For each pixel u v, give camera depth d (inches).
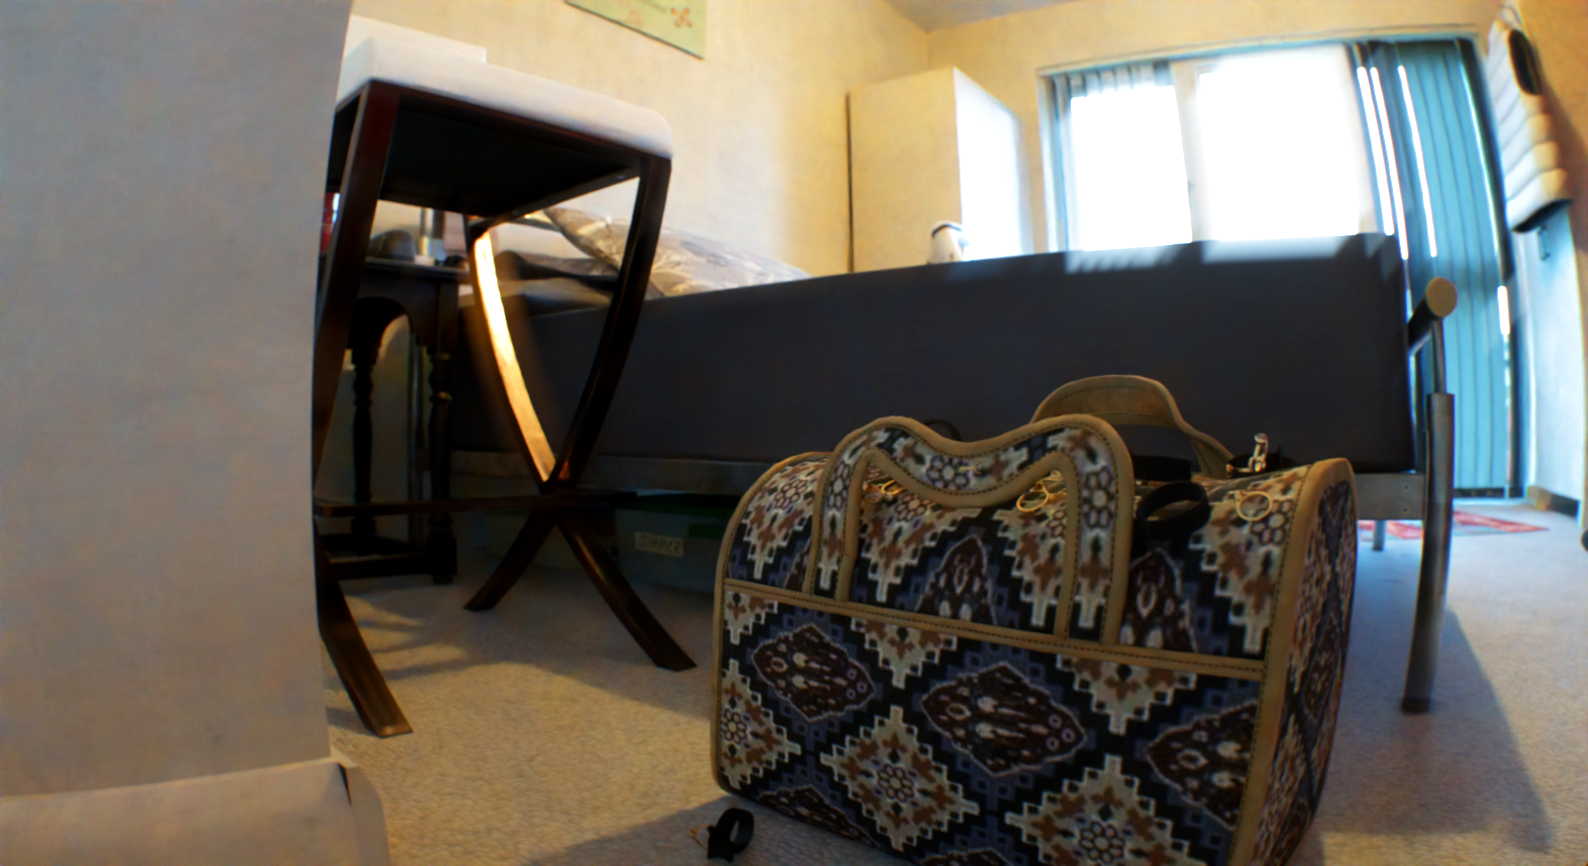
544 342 64.75
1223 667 14.24
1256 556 14.51
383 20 76.78
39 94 10.23
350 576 57.53
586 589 64.60
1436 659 25.80
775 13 126.74
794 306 49.68
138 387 12.23
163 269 12.55
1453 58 96.83
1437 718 24.56
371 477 77.76
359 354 72.82
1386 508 28.03
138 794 11.28
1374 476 28.48
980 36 158.24
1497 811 15.80
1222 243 33.84
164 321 12.61
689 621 54.21
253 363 14.01
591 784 27.34
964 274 42.66
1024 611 18.08
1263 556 14.40
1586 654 25.39
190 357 13.03
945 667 19.58
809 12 133.88
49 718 10.37
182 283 12.86
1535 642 29.85
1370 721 26.31
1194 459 34.56
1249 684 13.80
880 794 21.11
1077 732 16.72
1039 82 151.53
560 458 48.43
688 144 111.68
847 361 47.22
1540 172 62.37
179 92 12.46
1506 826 14.73
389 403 79.42
